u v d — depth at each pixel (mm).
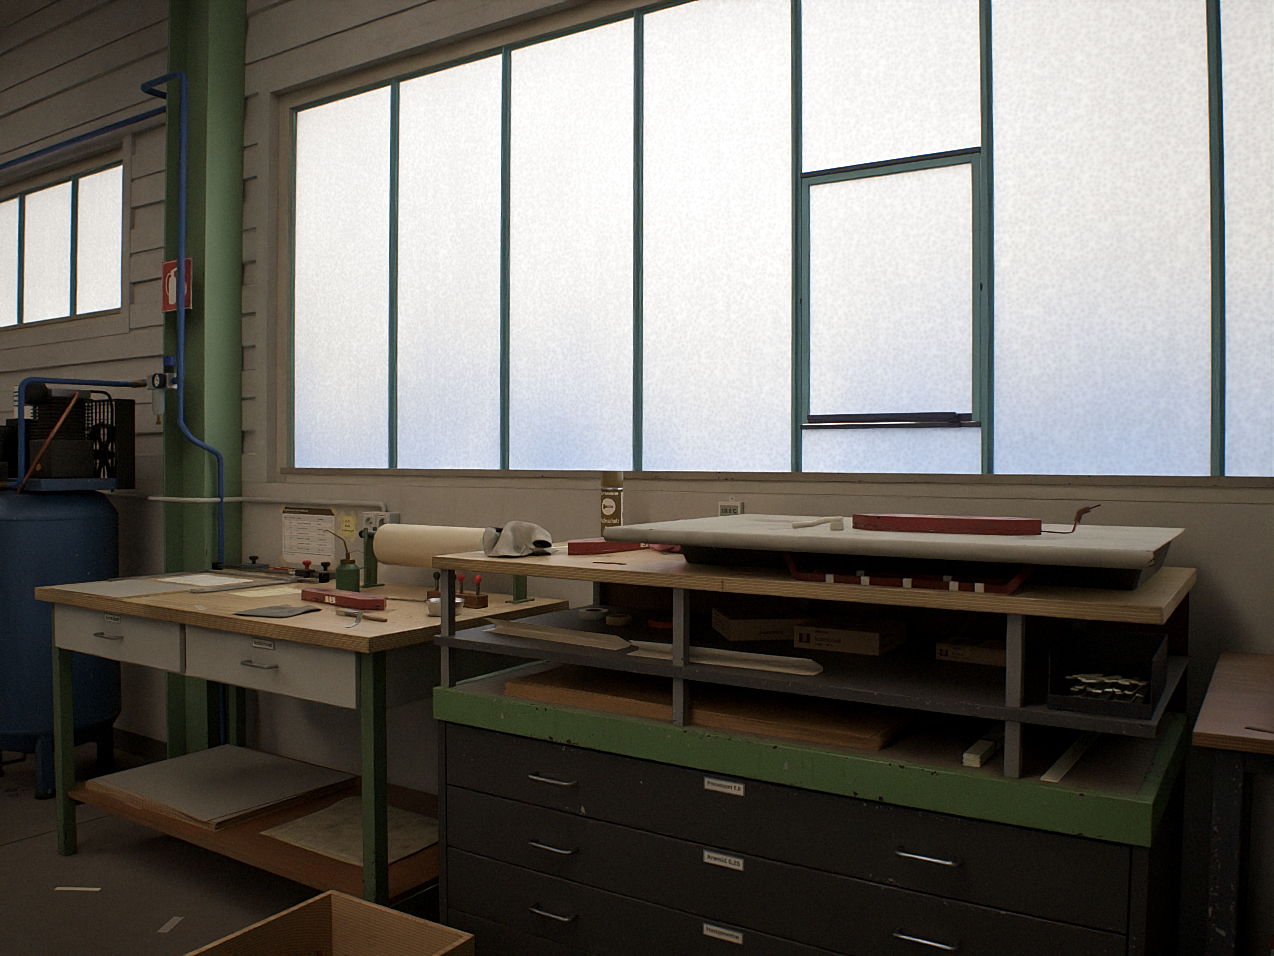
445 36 3446
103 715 4078
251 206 4022
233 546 4036
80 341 4727
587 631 2548
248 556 4050
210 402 3942
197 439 3859
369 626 2605
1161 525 2287
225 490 4003
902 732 2060
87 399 4049
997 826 1765
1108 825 1655
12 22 5104
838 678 1998
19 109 5075
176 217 4092
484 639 2427
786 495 2791
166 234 4057
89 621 3181
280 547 3942
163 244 4353
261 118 3981
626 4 3104
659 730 2125
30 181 5071
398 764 3608
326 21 3779
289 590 3304
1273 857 2164
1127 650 1940
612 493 2900
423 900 2655
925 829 1834
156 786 3316
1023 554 1708
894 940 1866
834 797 1929
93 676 4031
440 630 2653
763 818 2010
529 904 2334
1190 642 2256
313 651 2597
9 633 3856
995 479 2524
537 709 2298
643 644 2223
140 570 4470
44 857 3315
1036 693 1857
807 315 2819
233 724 3904
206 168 3907
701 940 2089
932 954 1828
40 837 3493
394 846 2894
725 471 2933
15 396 5074
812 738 2009
